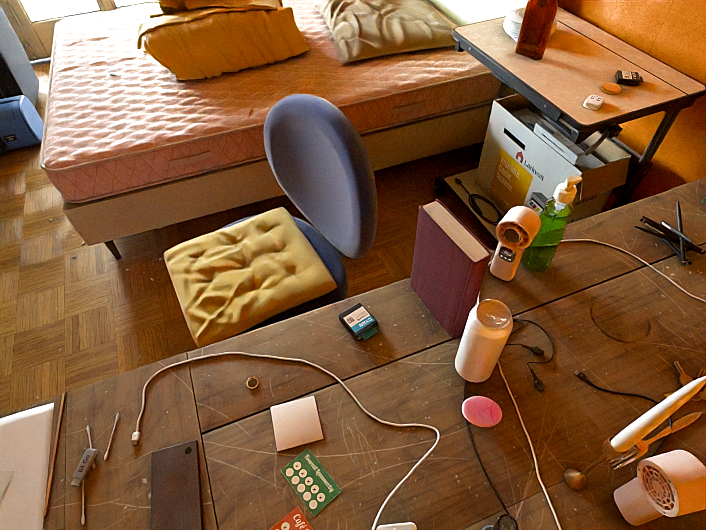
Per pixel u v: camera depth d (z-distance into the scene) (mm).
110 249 1913
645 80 1349
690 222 1024
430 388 783
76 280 1900
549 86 1340
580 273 938
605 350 822
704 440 716
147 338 1710
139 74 1955
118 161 1611
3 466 716
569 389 776
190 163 1717
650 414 490
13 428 754
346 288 1301
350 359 823
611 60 1432
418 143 2052
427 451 716
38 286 1884
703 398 758
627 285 915
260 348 842
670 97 1286
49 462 719
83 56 2074
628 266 947
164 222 1863
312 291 1211
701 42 1332
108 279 1899
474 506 664
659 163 1576
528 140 1652
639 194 1689
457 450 716
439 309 844
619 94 1302
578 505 662
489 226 1885
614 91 1296
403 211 2121
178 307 1798
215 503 675
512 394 773
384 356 826
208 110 1752
